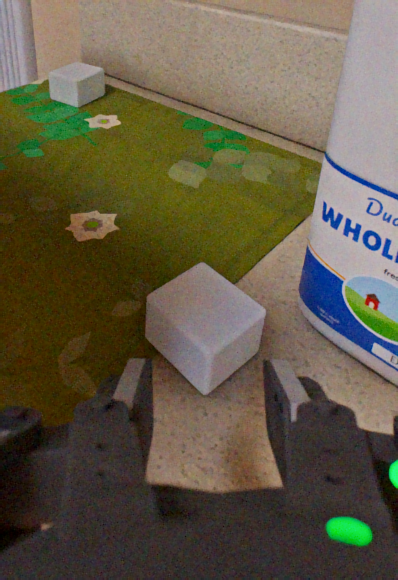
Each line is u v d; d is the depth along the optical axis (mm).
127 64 552
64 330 260
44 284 288
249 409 223
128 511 64
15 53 708
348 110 208
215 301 237
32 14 683
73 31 635
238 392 230
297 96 423
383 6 183
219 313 231
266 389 149
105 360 244
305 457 81
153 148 430
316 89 410
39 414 113
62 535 59
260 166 405
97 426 94
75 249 315
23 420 110
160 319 235
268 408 146
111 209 352
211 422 217
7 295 281
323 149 423
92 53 587
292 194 370
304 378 146
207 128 464
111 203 359
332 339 248
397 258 207
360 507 63
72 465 80
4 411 111
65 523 62
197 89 496
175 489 86
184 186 379
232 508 78
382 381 235
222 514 77
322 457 81
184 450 207
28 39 692
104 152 424
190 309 233
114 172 396
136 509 64
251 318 230
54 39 668
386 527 59
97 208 353
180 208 354
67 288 286
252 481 197
